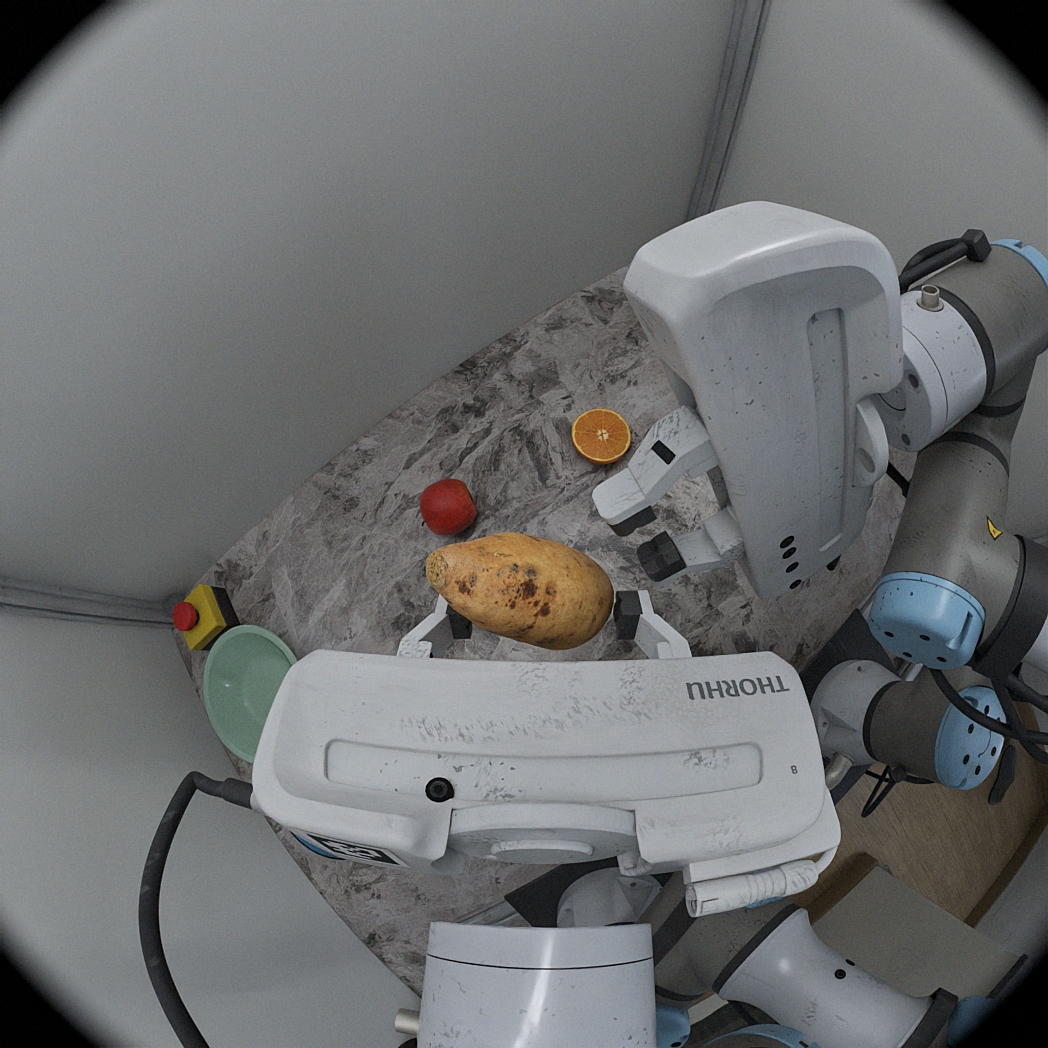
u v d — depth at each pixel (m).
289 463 0.493
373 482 0.534
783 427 0.119
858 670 0.377
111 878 0.182
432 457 0.535
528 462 0.523
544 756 0.118
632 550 0.487
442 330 0.486
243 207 0.214
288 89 0.156
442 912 0.394
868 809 0.273
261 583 0.515
